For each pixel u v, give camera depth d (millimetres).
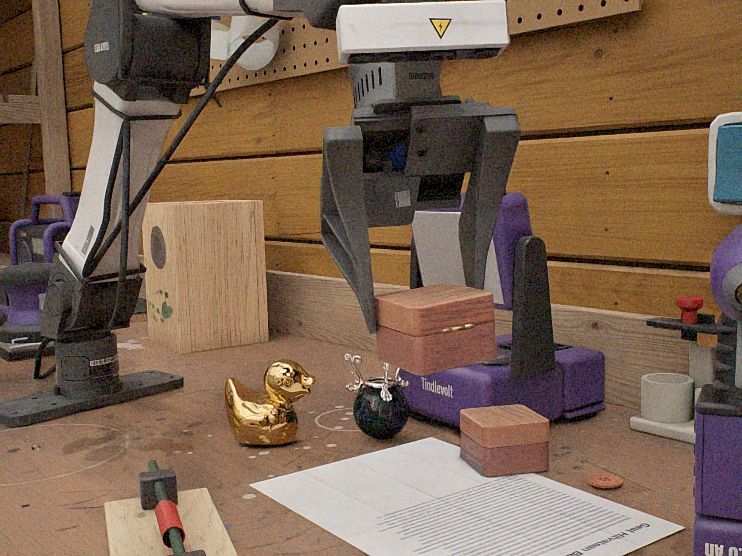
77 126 1877
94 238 818
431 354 475
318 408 854
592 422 779
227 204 1161
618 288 844
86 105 1835
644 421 741
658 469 653
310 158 1220
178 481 657
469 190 521
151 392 925
